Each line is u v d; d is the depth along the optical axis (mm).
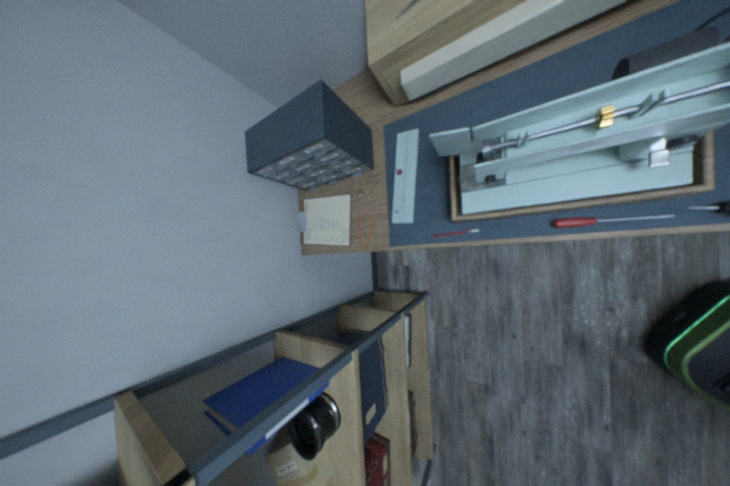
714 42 282
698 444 941
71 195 481
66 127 479
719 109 253
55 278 459
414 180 701
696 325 822
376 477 1105
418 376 1501
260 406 577
